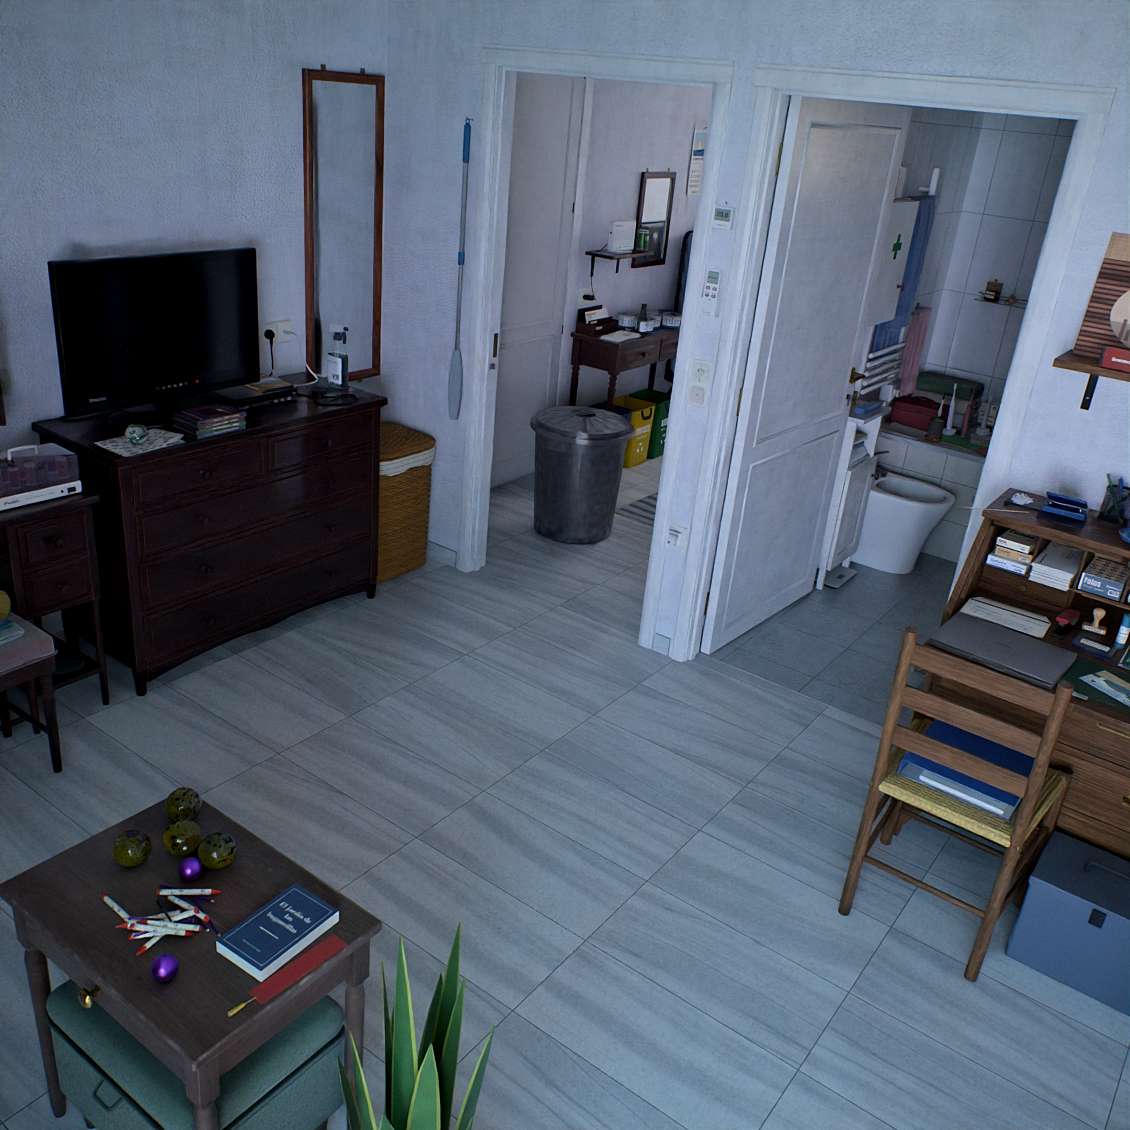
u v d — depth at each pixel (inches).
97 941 70.36
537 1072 91.69
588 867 116.54
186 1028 64.69
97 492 130.65
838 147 141.96
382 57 161.56
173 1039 63.89
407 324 175.78
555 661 157.90
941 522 207.17
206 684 143.69
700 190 137.05
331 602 168.98
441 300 169.78
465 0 150.76
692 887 115.05
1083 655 108.29
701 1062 94.15
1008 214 209.34
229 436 136.56
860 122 144.49
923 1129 89.87
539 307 213.16
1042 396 119.89
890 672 163.98
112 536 131.55
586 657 159.85
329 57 153.76
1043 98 110.83
